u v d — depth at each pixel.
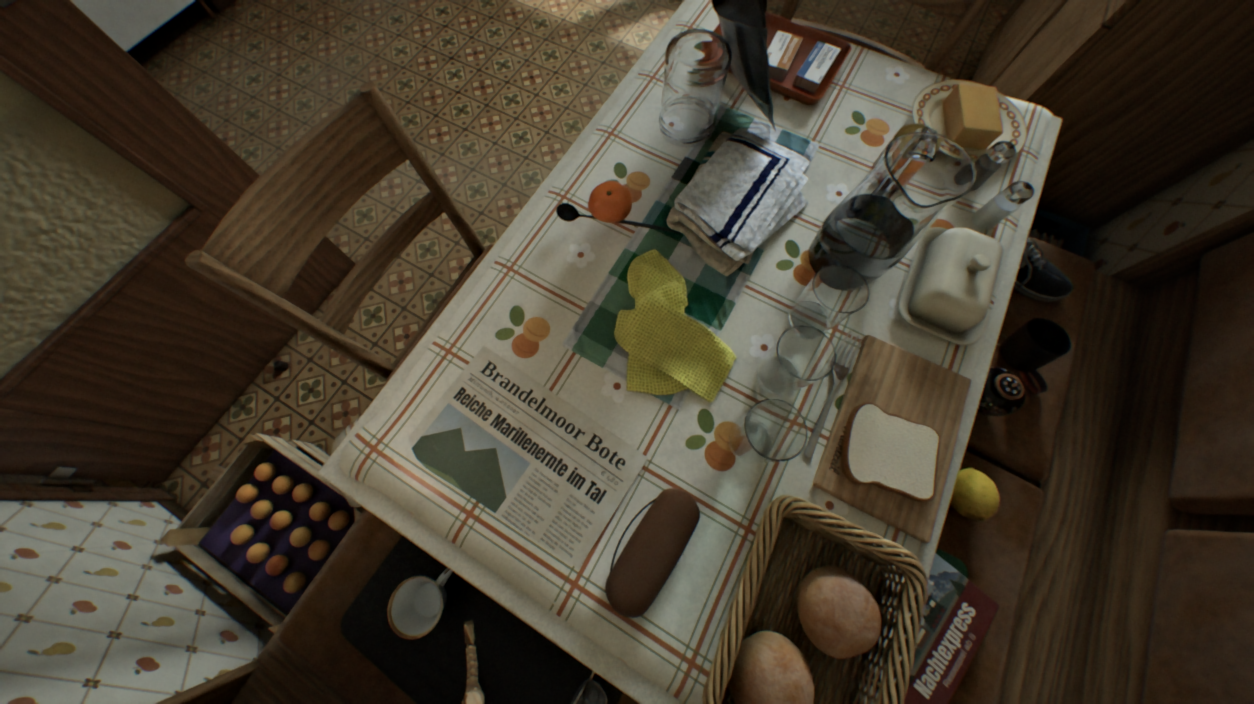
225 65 1.947
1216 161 1.051
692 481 0.588
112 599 0.869
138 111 0.886
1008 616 0.776
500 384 0.634
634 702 0.740
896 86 0.834
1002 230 0.713
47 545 0.899
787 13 1.031
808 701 0.454
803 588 0.510
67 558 0.898
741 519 0.570
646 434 0.611
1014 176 0.750
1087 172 1.207
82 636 0.765
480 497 0.580
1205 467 0.711
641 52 1.937
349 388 1.416
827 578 0.502
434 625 0.712
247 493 1.098
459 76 1.902
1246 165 0.975
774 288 0.687
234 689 0.765
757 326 0.665
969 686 0.741
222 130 1.813
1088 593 0.814
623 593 0.510
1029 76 1.207
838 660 0.506
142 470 1.241
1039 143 0.779
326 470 0.600
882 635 0.500
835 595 0.485
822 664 0.506
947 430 0.595
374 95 0.693
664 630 0.523
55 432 1.019
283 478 1.112
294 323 0.728
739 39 0.625
